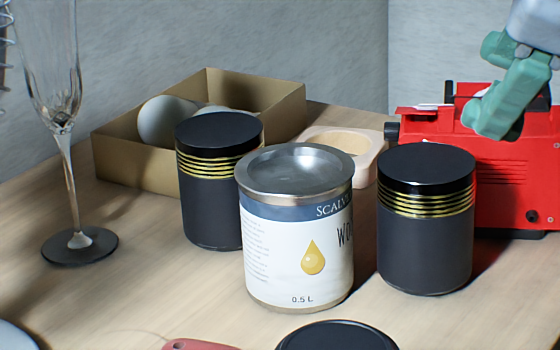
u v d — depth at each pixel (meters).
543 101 0.873
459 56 1.609
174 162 0.937
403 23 1.641
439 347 0.727
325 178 0.759
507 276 0.806
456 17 1.584
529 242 0.851
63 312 0.793
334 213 0.744
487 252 0.840
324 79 1.516
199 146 0.815
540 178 0.827
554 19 0.494
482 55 0.634
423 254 0.762
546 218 0.843
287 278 0.758
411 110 0.847
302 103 1.069
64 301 0.807
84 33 1.065
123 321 0.778
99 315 0.787
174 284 0.821
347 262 0.775
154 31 1.160
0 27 0.618
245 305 0.789
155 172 0.956
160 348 0.744
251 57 1.339
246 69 1.335
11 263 0.865
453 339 0.735
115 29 1.104
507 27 0.515
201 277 0.829
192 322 0.772
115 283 0.828
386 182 0.755
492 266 0.820
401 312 0.769
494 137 0.603
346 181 0.739
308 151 0.794
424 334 0.742
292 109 1.053
